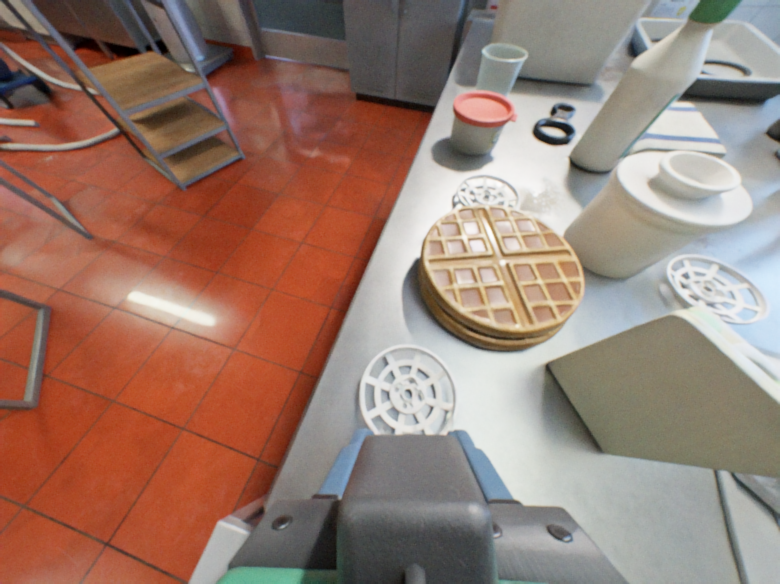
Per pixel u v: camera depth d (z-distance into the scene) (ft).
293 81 7.976
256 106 7.189
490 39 2.279
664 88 1.023
